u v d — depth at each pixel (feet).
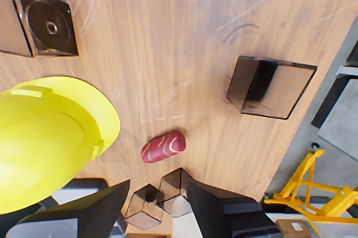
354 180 5.329
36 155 0.557
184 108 0.883
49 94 0.735
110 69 0.774
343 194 3.429
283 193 5.461
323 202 5.720
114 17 0.654
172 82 0.802
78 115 0.767
